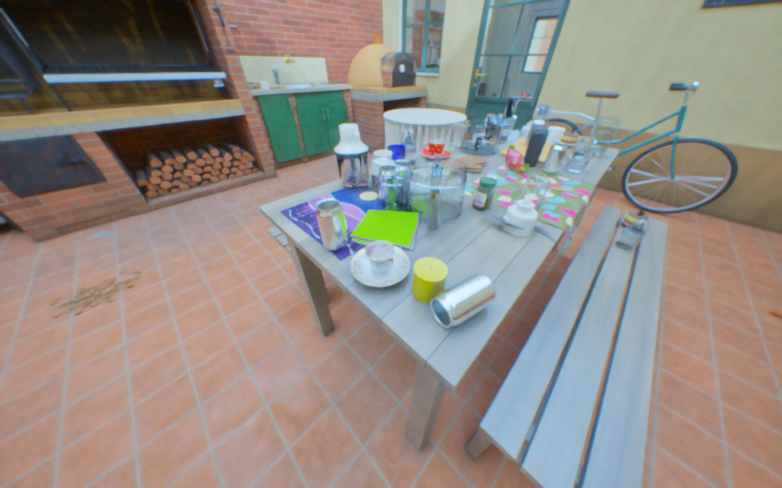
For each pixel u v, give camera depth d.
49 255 1.698
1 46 1.555
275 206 0.794
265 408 0.968
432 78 3.625
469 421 0.941
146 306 1.358
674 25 1.959
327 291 1.463
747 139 1.949
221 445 0.873
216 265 1.636
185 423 0.925
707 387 1.051
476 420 0.944
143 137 2.436
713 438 0.907
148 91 2.304
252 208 2.270
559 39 2.470
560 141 1.394
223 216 2.148
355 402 0.988
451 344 0.412
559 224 0.715
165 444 0.874
